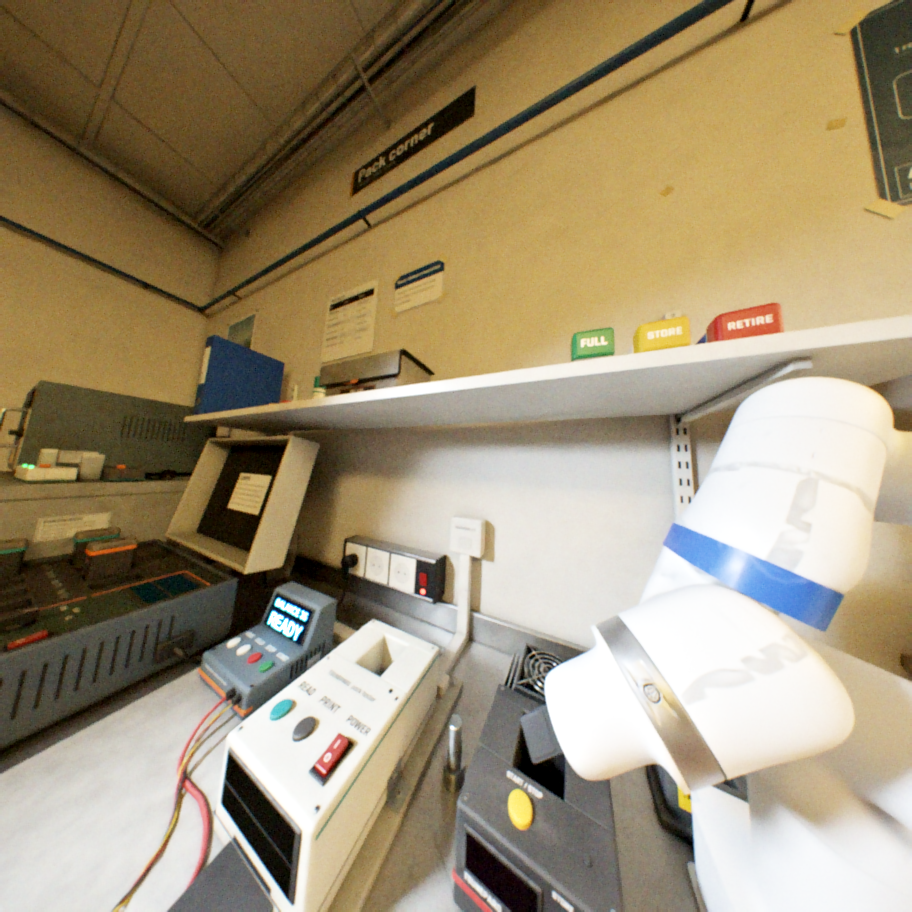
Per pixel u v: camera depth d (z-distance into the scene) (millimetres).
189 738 294
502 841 191
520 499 529
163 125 1042
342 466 794
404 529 654
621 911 162
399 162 866
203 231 1400
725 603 140
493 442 574
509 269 616
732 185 437
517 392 330
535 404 386
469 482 588
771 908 163
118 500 671
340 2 746
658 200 487
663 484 425
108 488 656
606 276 511
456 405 414
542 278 574
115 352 1190
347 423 653
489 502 559
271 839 193
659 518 421
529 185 622
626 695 132
